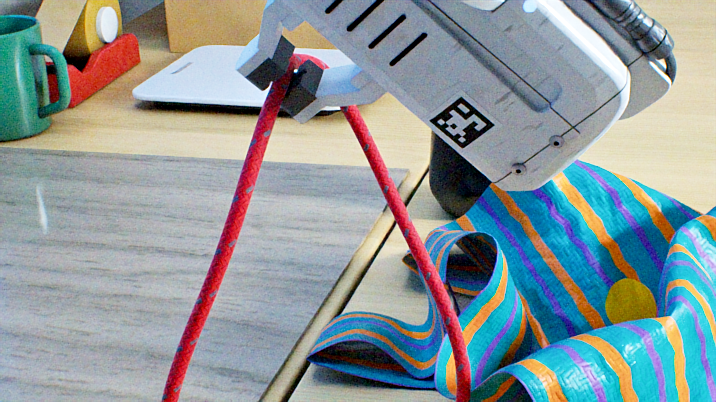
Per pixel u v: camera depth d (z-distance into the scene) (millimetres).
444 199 896
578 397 565
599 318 712
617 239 728
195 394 697
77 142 1105
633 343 579
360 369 706
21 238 908
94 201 967
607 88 468
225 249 497
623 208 732
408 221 580
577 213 728
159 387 706
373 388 700
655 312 721
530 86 476
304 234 890
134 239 896
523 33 458
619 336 581
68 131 1134
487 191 755
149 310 793
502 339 655
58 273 850
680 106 1115
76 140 1110
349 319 737
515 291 658
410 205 937
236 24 1327
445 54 471
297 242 878
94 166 1038
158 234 903
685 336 595
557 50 460
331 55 1254
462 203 890
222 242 497
